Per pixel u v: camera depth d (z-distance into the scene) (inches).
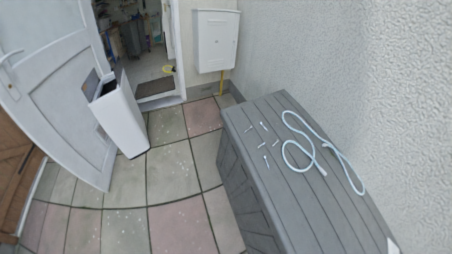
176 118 47.67
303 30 16.58
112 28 85.42
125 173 29.33
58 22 10.90
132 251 14.19
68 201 16.05
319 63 14.73
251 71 39.23
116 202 22.22
